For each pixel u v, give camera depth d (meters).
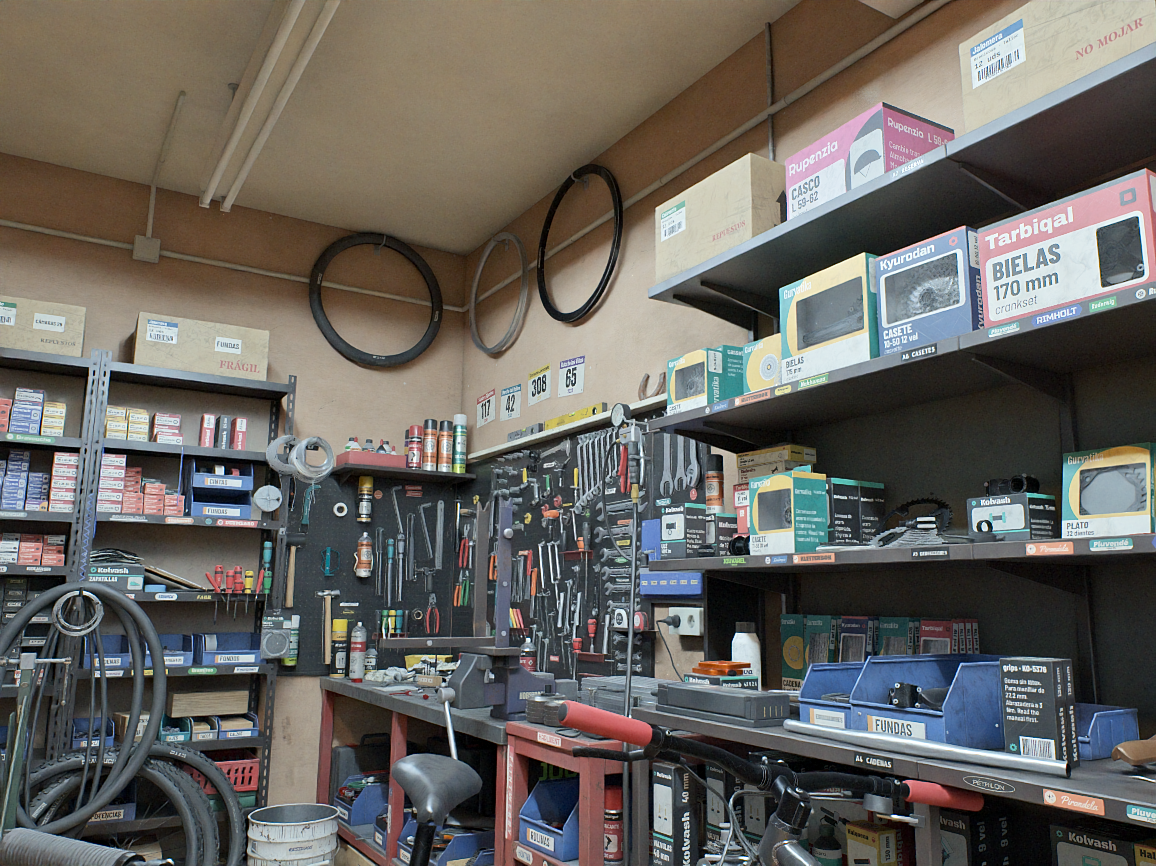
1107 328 1.545
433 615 4.318
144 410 3.685
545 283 3.921
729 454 2.758
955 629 1.926
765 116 2.747
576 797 2.480
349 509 4.180
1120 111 1.588
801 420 2.355
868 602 2.243
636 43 2.903
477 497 4.236
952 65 2.196
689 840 2.061
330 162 3.720
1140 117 1.607
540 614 3.623
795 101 2.666
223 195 3.290
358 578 4.155
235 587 3.533
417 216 4.237
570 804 2.467
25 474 3.436
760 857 1.281
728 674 2.159
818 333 2.107
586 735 2.198
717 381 2.447
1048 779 1.319
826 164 2.099
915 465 2.164
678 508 2.423
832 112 2.530
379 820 3.304
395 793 3.152
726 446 2.578
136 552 3.703
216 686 3.786
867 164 1.985
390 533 4.266
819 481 2.077
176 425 3.724
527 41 2.899
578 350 3.615
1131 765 1.386
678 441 2.946
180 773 3.288
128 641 3.424
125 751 3.066
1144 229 1.449
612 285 3.444
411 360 4.472
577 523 3.449
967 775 1.387
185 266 3.975
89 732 3.074
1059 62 1.586
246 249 4.126
